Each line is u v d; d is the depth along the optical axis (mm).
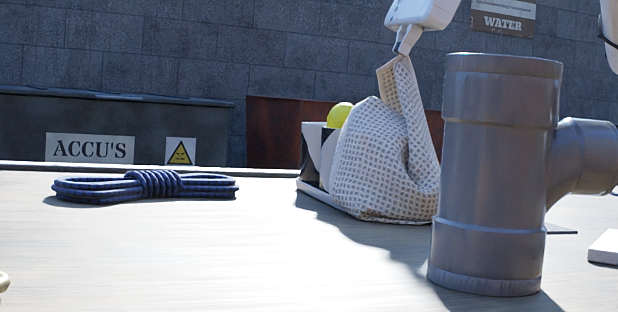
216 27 4337
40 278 633
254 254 810
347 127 1163
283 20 4512
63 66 3986
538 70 684
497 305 667
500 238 693
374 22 4783
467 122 706
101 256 738
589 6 5584
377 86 4839
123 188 1100
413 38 1165
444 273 721
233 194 1220
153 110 3061
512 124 686
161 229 907
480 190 700
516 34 5288
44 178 1270
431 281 740
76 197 1044
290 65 4562
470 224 705
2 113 2803
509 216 696
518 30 5293
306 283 701
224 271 722
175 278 679
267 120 3651
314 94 4652
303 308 616
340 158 1149
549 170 719
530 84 683
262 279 703
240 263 761
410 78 1177
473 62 697
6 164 1337
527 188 698
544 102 691
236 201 1191
